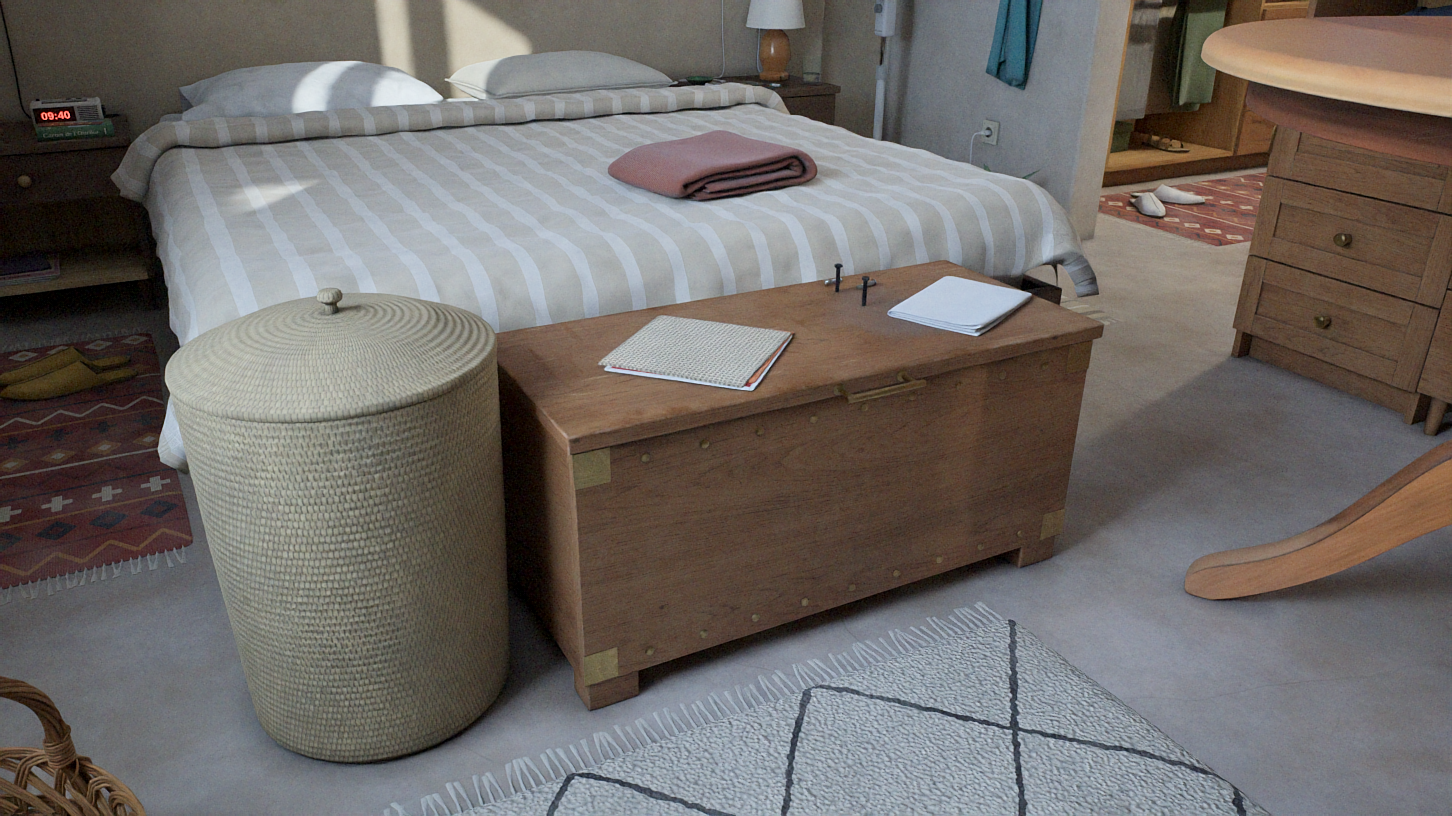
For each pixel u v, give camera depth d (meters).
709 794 1.382
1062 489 1.849
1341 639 1.705
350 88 2.972
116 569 1.859
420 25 3.464
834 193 2.172
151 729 1.496
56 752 1.140
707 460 1.459
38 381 2.501
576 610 1.475
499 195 2.152
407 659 1.376
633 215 1.999
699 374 1.493
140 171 2.496
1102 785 1.399
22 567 1.857
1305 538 1.703
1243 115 4.785
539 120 2.934
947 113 4.222
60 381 2.511
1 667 1.617
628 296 1.786
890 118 4.546
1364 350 2.485
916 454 1.647
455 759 1.447
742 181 2.140
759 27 3.829
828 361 1.564
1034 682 1.589
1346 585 1.844
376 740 1.413
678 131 2.793
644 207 2.042
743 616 1.601
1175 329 3.005
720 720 1.516
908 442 1.629
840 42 4.357
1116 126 4.755
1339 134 1.227
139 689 1.573
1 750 1.185
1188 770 1.426
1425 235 2.311
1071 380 1.754
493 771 1.427
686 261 1.841
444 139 2.677
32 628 1.706
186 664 1.626
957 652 1.653
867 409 1.564
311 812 1.359
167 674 1.604
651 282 1.805
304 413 1.195
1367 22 1.655
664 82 3.409
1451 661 1.656
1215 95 4.878
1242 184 4.671
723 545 1.530
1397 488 1.609
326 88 2.948
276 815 1.354
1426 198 2.295
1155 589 1.829
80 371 2.537
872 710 1.531
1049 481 1.824
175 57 3.175
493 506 1.430
